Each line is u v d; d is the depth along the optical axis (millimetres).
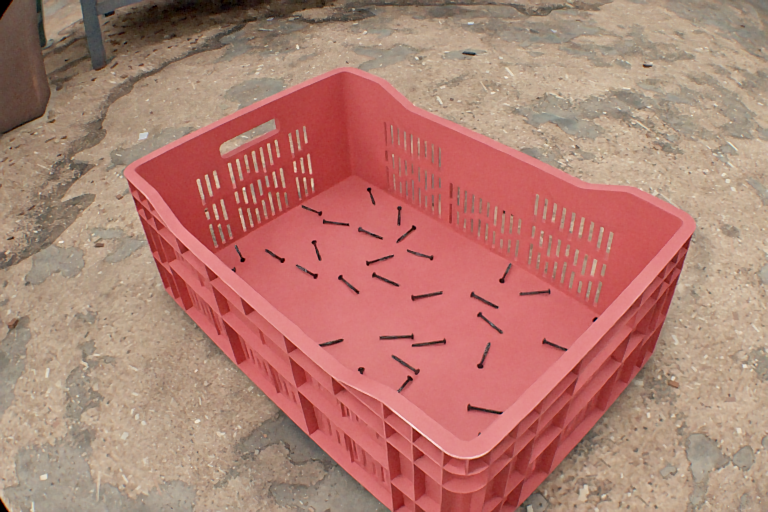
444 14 1754
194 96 1412
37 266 958
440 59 1485
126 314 862
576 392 538
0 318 861
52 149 1265
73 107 1438
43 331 838
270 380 737
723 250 903
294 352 591
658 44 1581
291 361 599
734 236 928
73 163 1221
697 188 1034
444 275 873
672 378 725
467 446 441
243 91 1408
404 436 480
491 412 690
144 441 693
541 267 842
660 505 592
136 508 620
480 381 729
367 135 992
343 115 995
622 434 671
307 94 922
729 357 739
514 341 774
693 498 590
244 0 2000
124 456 675
